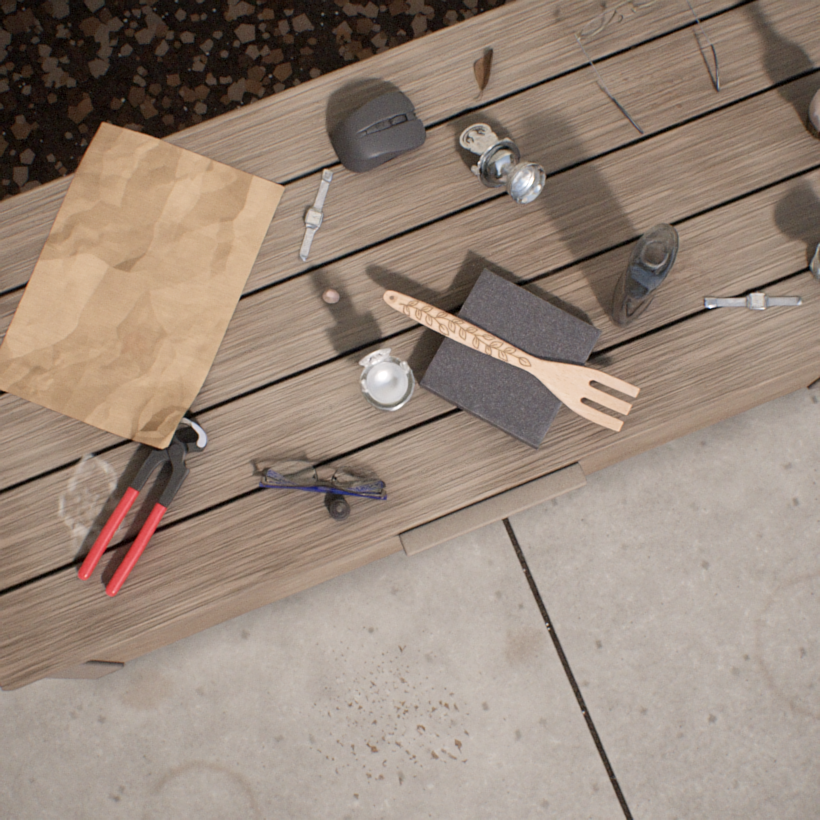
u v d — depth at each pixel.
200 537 2.012
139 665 2.535
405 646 2.536
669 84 2.088
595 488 2.568
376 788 2.507
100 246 2.062
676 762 2.509
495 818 2.500
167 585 2.004
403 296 2.013
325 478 2.021
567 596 2.545
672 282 2.052
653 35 2.098
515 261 2.057
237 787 2.509
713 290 2.050
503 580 2.549
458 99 2.087
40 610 2.001
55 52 2.672
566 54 2.094
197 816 2.503
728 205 2.066
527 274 2.055
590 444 2.025
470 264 2.057
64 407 2.034
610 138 2.078
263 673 2.532
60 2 2.678
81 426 2.032
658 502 2.564
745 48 2.093
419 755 2.513
